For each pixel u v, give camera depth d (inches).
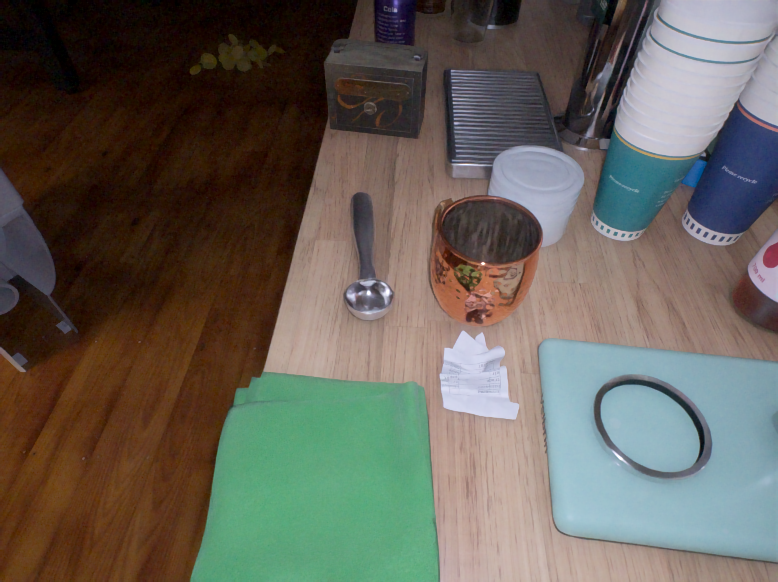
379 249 21.37
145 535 46.99
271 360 17.60
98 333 62.30
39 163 85.78
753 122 17.82
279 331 18.44
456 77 29.74
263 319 64.08
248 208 78.59
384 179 24.64
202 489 49.86
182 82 105.49
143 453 52.21
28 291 62.76
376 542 12.94
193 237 74.03
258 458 14.24
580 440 14.53
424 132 27.51
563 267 20.79
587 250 21.48
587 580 13.19
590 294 19.82
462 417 16.24
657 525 13.03
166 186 82.02
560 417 15.04
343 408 15.34
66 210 77.72
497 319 17.67
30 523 47.55
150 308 65.03
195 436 53.53
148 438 53.30
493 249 19.53
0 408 55.41
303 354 17.78
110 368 58.97
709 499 13.47
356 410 15.31
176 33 121.83
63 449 52.39
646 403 15.35
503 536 13.88
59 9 130.88
